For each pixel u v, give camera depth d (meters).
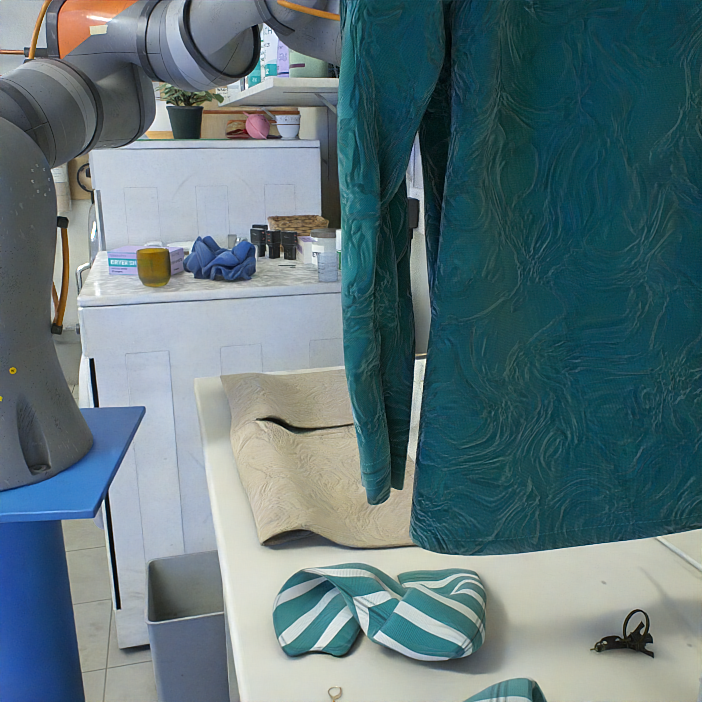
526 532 0.593
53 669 1.027
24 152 0.835
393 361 0.540
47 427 0.912
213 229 2.367
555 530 0.604
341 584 0.649
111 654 1.941
